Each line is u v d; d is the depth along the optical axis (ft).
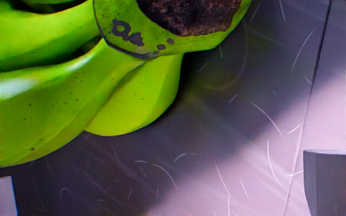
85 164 1.830
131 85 1.482
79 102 1.375
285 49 1.347
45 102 1.361
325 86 1.303
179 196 1.618
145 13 1.319
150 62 1.449
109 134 1.591
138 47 1.333
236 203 1.505
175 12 1.322
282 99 1.374
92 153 1.802
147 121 1.536
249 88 1.423
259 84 1.404
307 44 1.312
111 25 1.335
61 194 1.926
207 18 1.320
